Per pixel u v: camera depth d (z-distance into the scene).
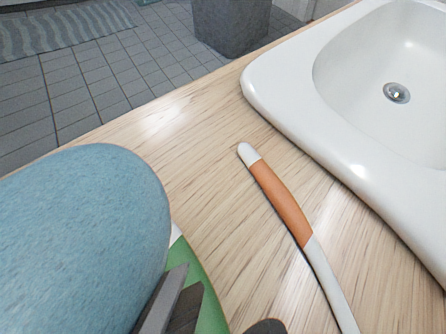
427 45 0.574
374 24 0.525
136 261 0.063
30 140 0.771
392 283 0.142
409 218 0.155
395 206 0.159
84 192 0.065
